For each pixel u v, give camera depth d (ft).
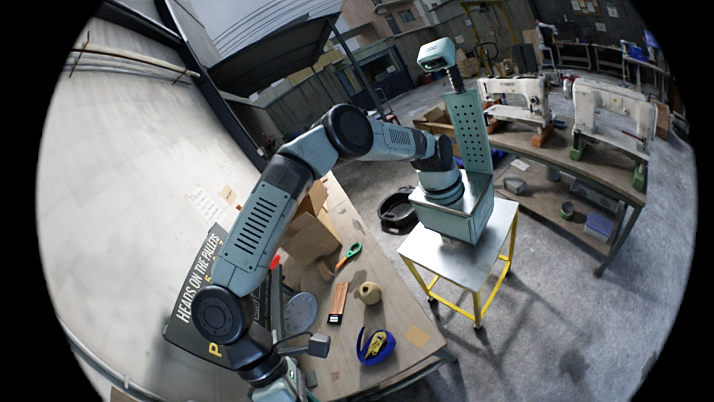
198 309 0.451
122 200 1.153
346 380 1.409
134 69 1.384
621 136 1.104
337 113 0.933
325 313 2.194
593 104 1.286
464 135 1.827
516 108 3.132
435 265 2.306
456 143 6.373
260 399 0.377
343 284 2.410
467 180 2.028
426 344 1.417
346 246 2.997
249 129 8.944
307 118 21.432
